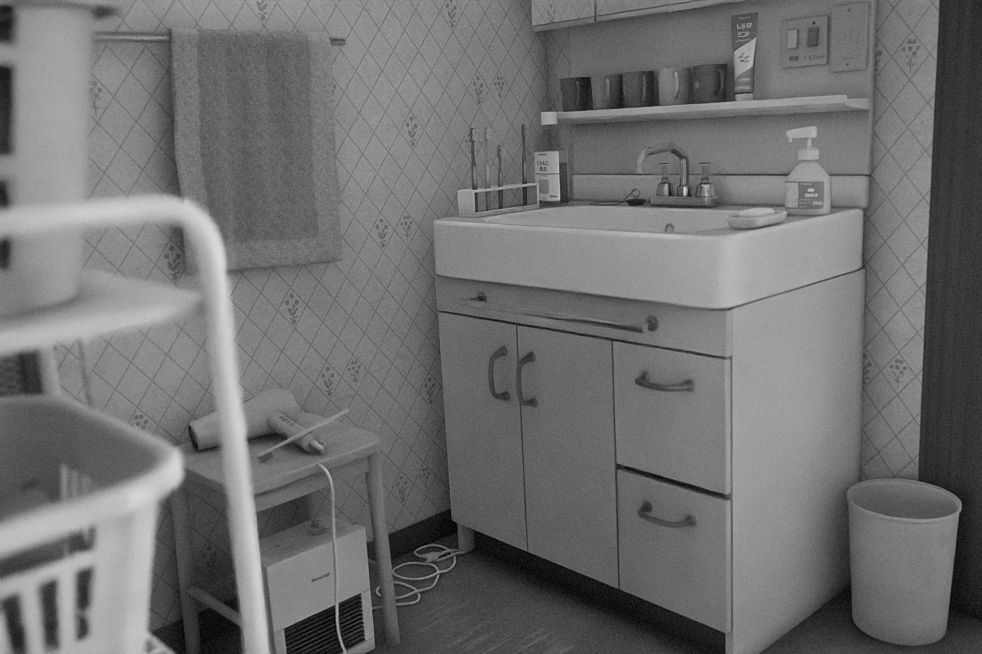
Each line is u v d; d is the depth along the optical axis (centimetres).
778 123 192.0
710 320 156.2
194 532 185.4
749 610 170.1
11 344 66.1
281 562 164.6
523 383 192.4
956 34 166.3
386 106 204.6
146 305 73.6
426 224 215.9
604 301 172.4
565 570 201.4
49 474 101.6
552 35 233.6
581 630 185.4
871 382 189.4
